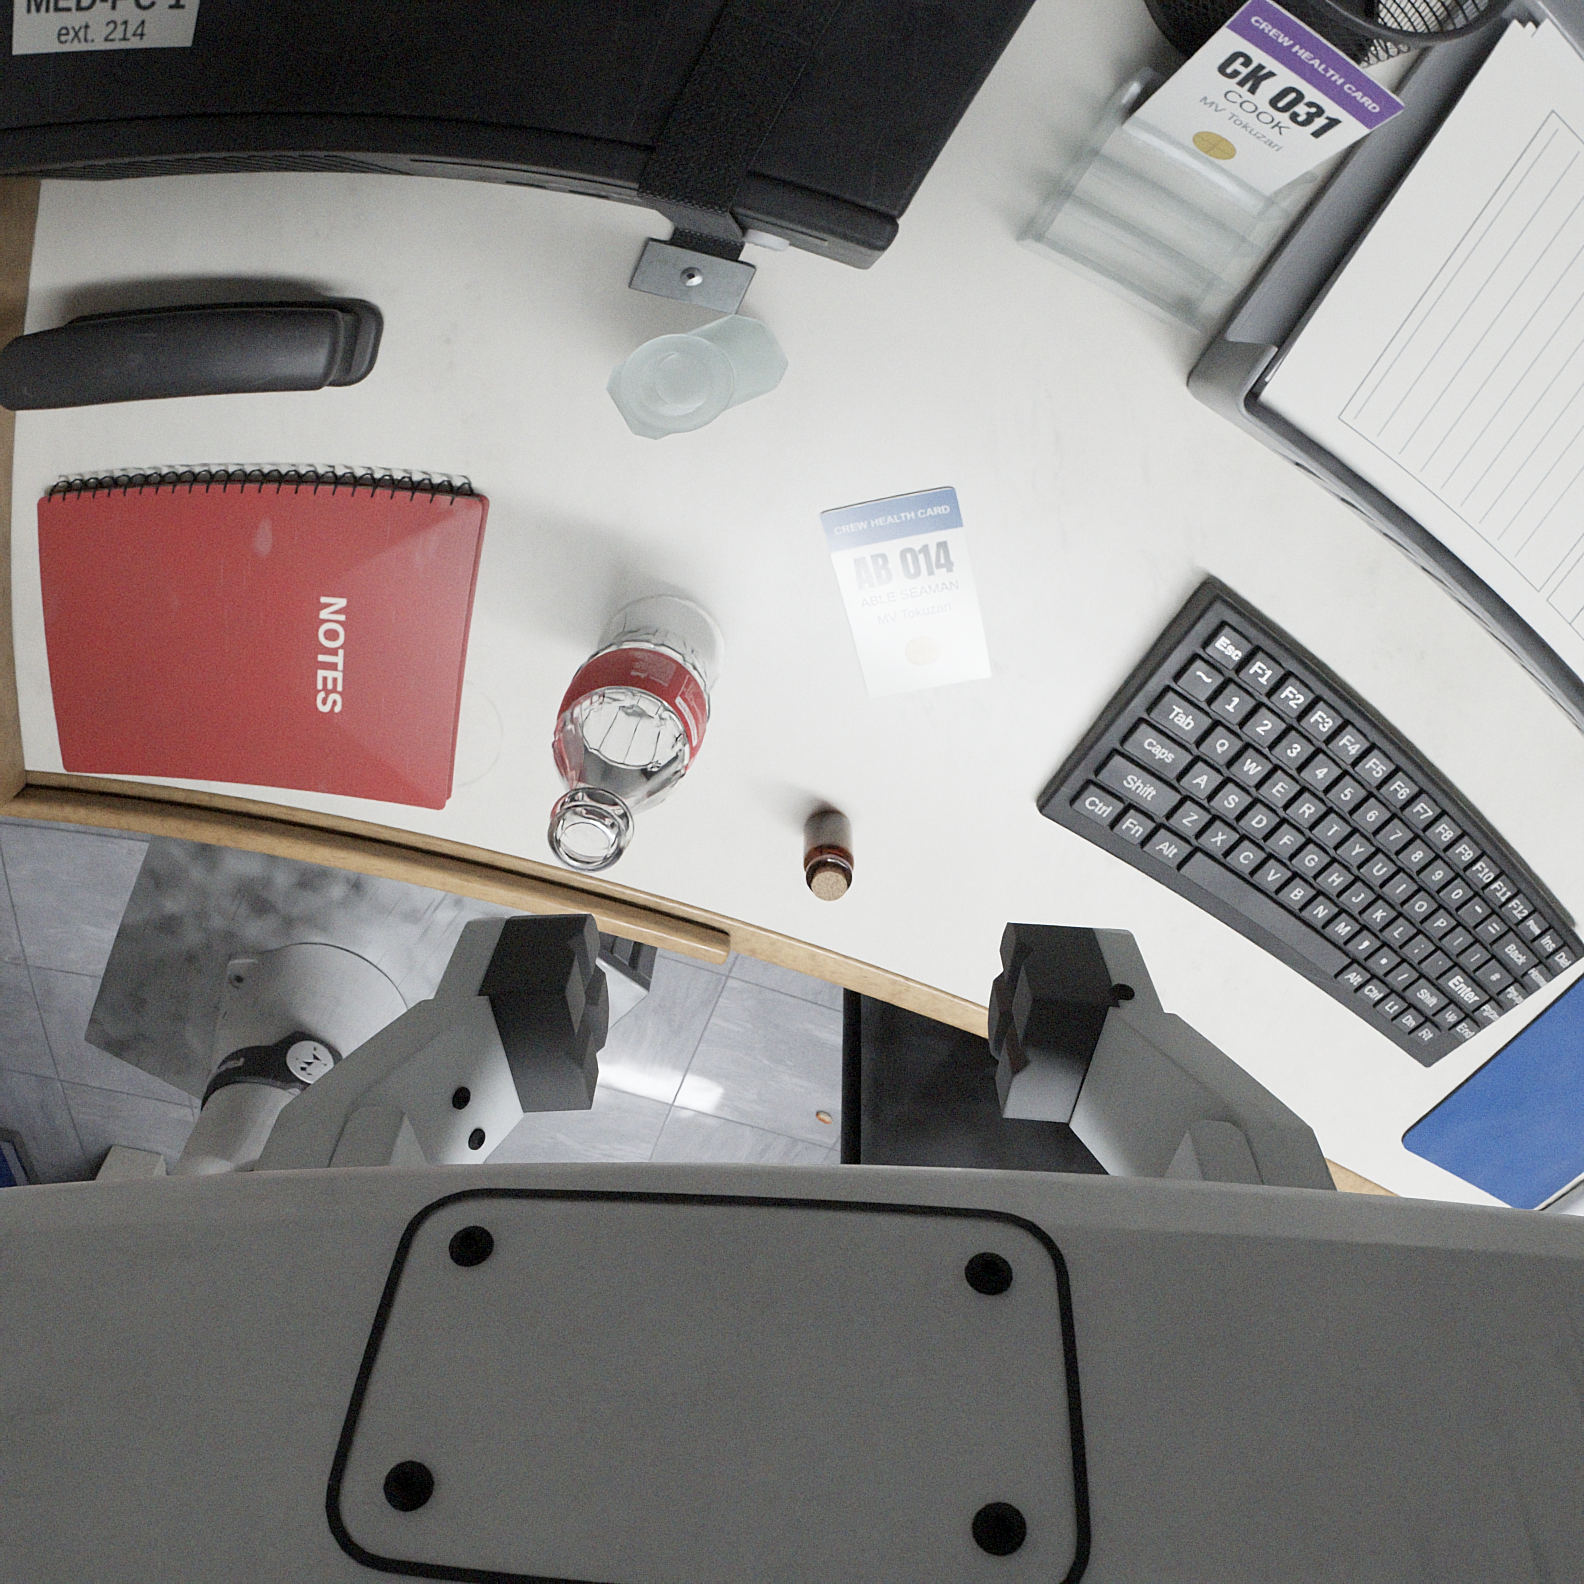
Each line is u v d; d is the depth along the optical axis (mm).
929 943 457
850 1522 52
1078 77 98
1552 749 304
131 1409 54
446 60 66
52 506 204
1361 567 257
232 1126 550
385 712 327
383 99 73
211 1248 61
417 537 261
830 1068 1505
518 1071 98
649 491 262
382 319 181
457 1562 50
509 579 290
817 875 370
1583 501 182
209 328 144
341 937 625
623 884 428
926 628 311
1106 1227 62
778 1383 56
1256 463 229
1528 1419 55
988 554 282
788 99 89
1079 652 316
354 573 270
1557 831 342
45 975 1229
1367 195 110
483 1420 54
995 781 374
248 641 287
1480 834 339
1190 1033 86
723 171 109
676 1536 51
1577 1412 55
